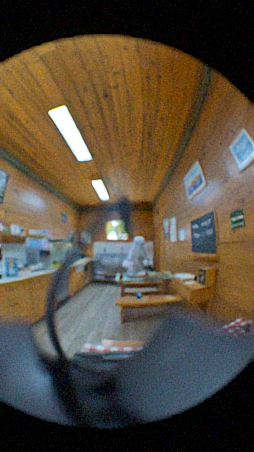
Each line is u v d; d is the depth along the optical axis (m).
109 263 4.628
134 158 2.287
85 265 4.354
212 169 0.923
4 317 0.992
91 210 5.430
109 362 0.084
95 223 0.071
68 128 1.390
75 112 1.165
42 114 1.101
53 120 1.184
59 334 1.457
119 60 0.338
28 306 1.488
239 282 0.554
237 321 0.362
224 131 0.483
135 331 1.591
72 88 0.759
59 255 3.753
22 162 2.068
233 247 0.715
